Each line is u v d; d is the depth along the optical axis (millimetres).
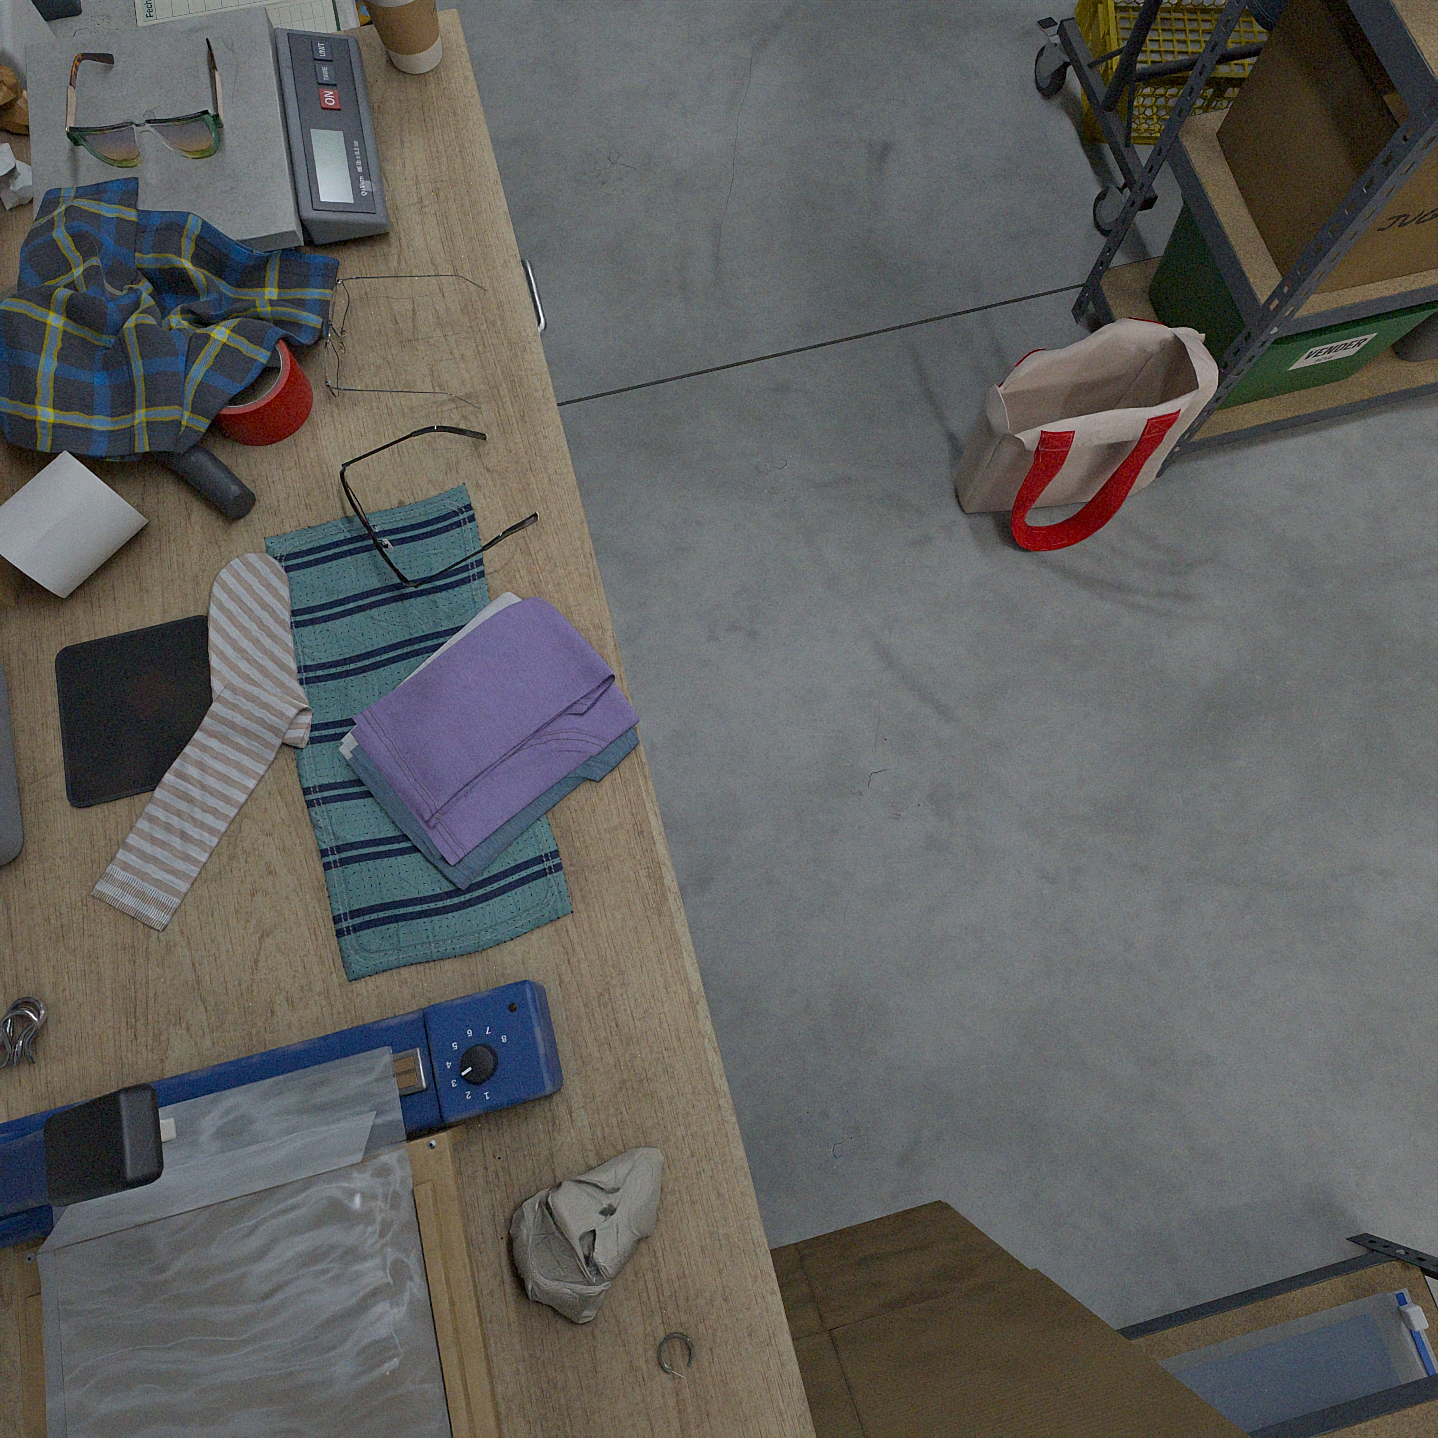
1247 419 1898
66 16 1356
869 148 2225
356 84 1083
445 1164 744
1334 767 1833
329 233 1033
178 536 969
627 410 2039
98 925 866
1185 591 1929
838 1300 1233
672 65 2289
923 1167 1643
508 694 887
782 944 1743
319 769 902
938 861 1783
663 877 878
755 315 2103
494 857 875
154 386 926
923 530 1965
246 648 934
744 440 2020
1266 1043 1699
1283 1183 1638
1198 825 1802
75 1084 830
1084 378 1747
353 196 1032
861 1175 1640
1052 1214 1624
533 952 860
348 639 937
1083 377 1744
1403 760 1837
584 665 895
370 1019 845
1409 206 1393
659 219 2170
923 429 2028
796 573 1939
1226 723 1856
